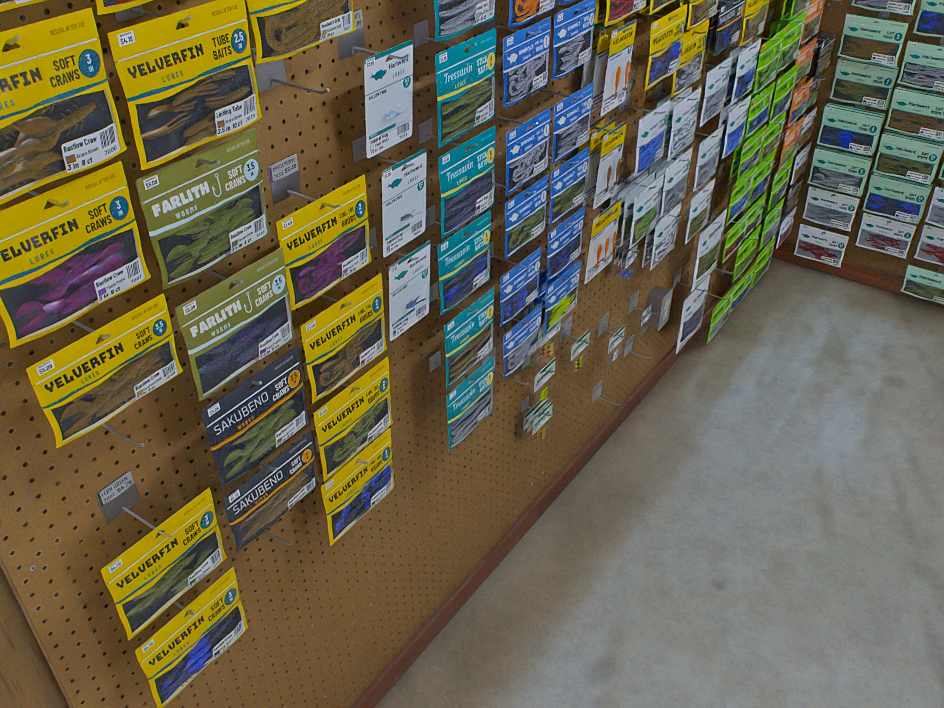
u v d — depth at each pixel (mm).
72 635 1164
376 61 1168
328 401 1453
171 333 1013
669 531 2377
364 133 1300
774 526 2388
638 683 2014
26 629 1130
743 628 2129
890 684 2006
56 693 1211
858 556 2303
